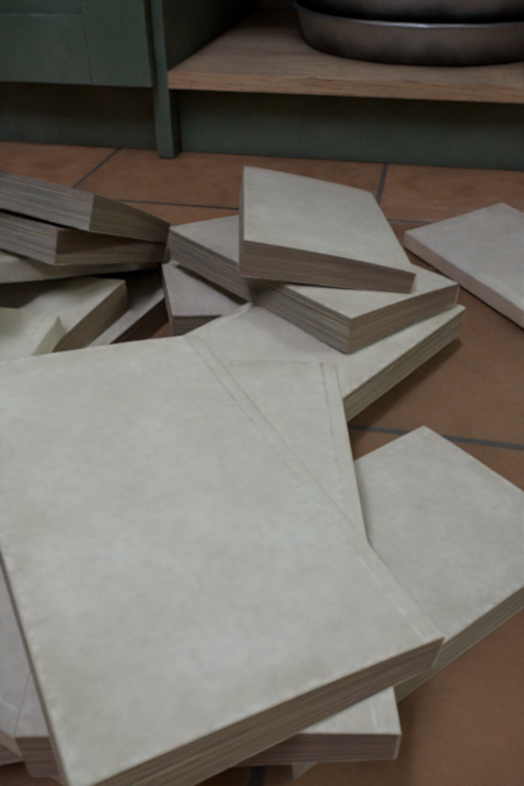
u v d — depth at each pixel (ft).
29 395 0.882
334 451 0.930
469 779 0.874
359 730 0.638
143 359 0.978
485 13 2.498
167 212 2.354
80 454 0.802
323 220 1.559
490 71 2.548
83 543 0.696
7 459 0.784
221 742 0.570
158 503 0.751
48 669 0.583
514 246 1.944
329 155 2.753
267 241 1.371
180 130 2.819
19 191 1.451
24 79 2.667
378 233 1.569
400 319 1.416
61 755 0.528
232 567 0.690
